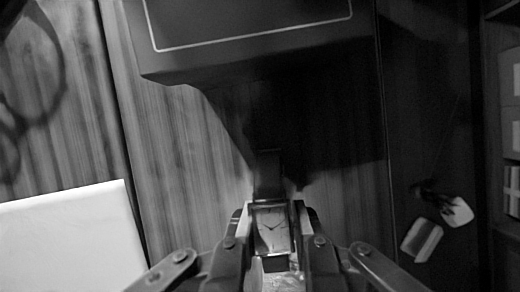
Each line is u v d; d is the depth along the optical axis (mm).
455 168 1118
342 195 163
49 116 152
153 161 157
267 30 91
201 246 164
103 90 152
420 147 1104
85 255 162
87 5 146
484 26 949
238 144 158
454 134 1102
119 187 158
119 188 158
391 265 75
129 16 89
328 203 164
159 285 66
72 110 152
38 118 152
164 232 162
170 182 159
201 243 164
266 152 137
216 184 160
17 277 162
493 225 1024
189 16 90
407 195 1125
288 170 161
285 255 105
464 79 1078
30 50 148
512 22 951
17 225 158
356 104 157
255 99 155
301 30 92
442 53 1063
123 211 159
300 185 162
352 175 162
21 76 150
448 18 1049
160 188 159
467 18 1051
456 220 1047
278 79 154
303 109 157
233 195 161
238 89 154
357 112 158
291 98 156
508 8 848
